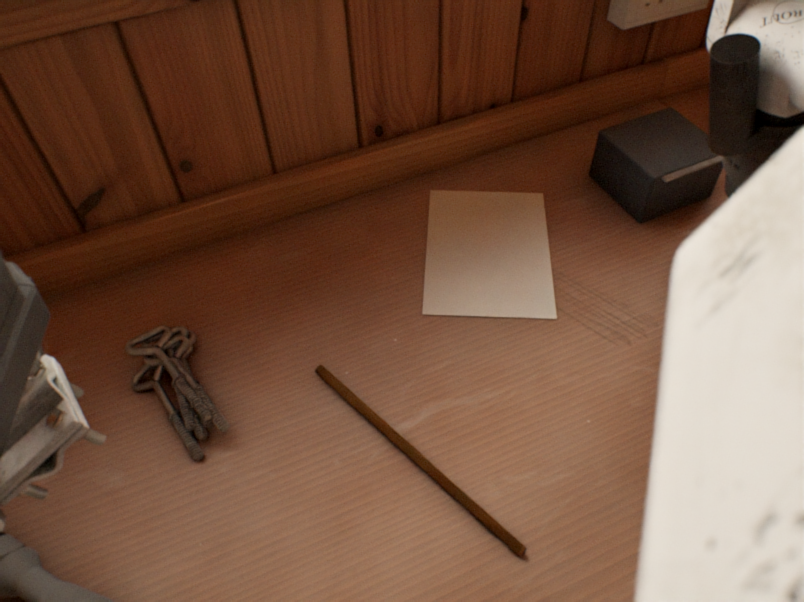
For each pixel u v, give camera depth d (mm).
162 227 728
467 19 739
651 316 694
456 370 652
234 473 581
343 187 809
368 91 747
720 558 60
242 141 718
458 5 721
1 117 583
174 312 707
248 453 594
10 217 655
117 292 727
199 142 695
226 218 760
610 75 904
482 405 625
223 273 744
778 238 80
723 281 84
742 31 472
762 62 463
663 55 933
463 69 787
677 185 762
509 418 615
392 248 767
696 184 781
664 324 687
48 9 529
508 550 533
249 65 662
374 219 801
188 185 726
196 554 534
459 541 538
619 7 804
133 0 555
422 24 717
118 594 513
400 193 833
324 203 814
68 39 563
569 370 650
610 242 769
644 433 602
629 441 597
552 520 549
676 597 62
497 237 775
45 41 556
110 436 607
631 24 813
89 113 618
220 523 551
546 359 659
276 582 518
